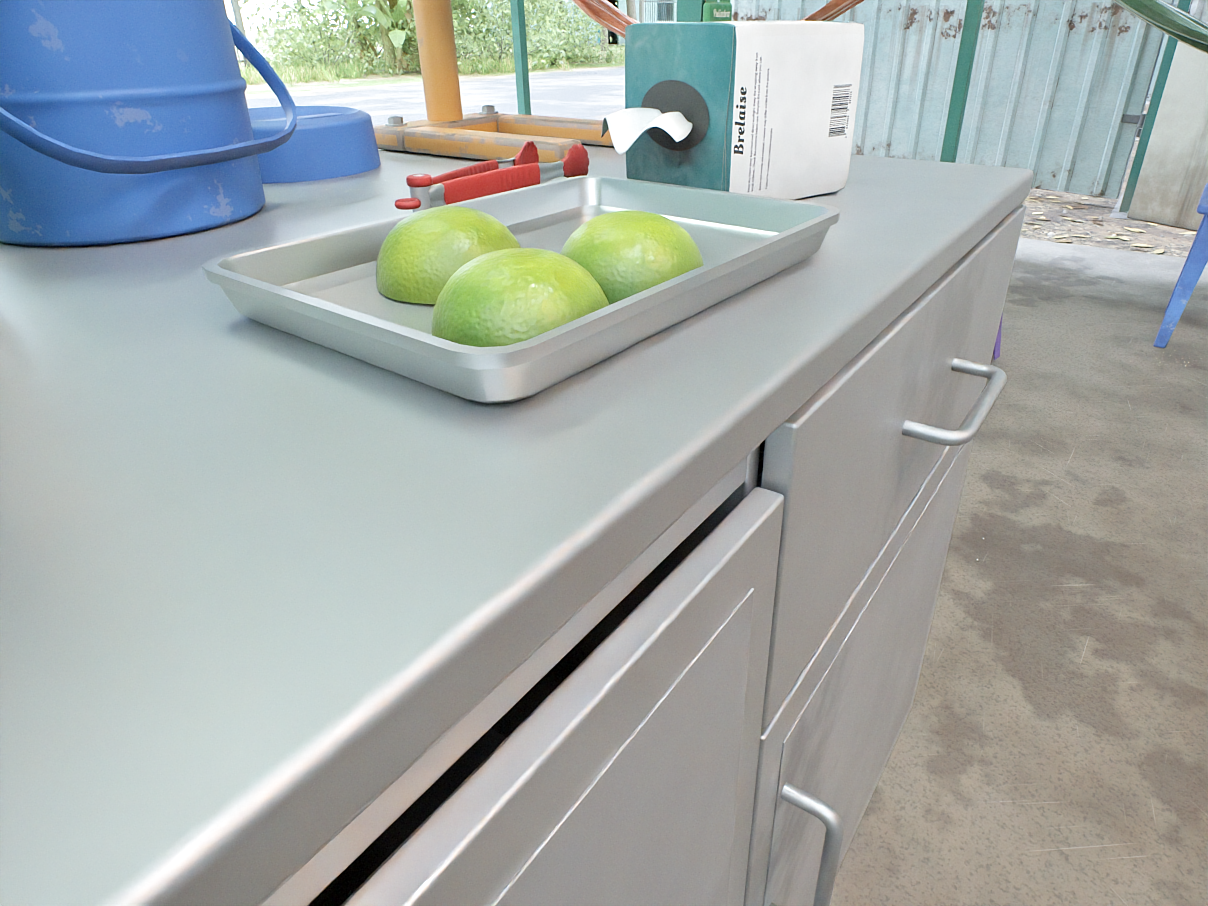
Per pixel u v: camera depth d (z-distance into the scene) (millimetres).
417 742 160
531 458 229
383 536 195
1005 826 1055
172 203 461
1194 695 1257
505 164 597
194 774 134
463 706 170
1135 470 1882
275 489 215
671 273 333
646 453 232
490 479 219
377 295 358
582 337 260
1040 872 998
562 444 237
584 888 246
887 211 521
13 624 167
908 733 1193
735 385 274
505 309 271
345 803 146
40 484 218
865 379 375
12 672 155
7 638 163
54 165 426
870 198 560
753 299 359
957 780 1119
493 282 275
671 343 311
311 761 138
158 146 446
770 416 282
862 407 384
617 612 405
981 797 1095
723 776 344
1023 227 4088
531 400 265
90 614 170
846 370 355
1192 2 3776
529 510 205
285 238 466
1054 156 4607
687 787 306
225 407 261
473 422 250
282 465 227
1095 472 1875
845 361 343
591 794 232
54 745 139
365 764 148
